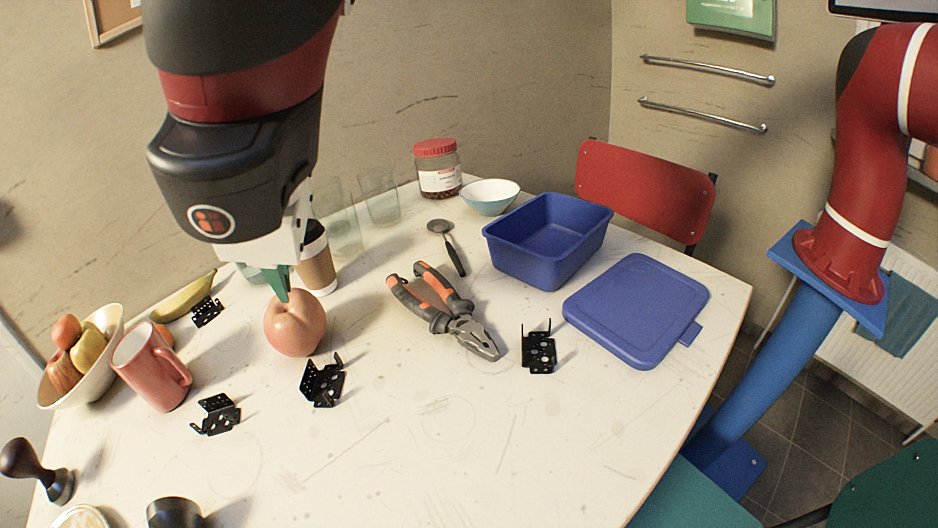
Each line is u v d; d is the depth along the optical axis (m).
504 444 0.258
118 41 0.244
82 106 0.246
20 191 0.194
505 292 0.421
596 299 0.378
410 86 0.686
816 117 0.599
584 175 0.853
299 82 0.110
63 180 0.265
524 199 0.647
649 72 1.025
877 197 0.208
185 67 0.071
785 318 0.436
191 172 0.089
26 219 0.218
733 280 0.387
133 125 0.342
